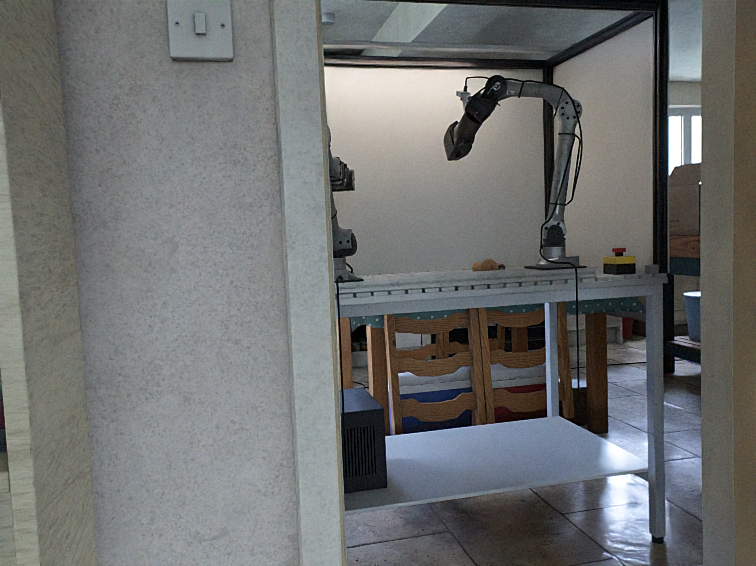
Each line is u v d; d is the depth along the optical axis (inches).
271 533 38.71
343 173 70.12
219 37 35.18
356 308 68.14
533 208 101.16
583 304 115.79
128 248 35.72
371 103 93.82
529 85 74.19
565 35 169.69
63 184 32.27
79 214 35.02
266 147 37.12
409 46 88.61
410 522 87.37
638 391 149.72
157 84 35.52
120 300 35.81
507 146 99.41
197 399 37.15
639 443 114.90
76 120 34.69
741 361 52.44
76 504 31.14
